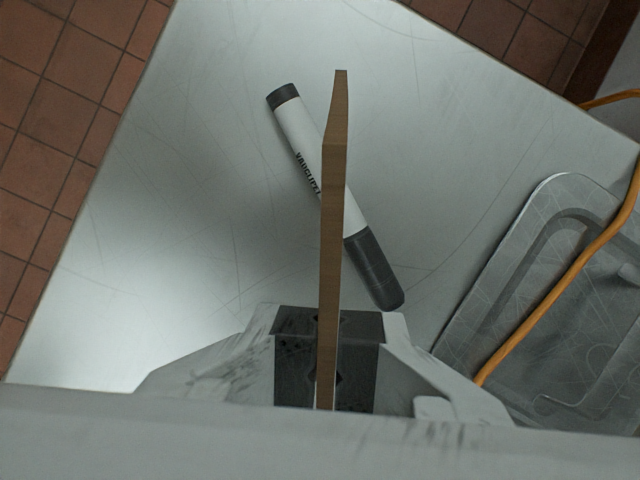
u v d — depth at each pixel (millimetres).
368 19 227
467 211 244
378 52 230
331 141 65
